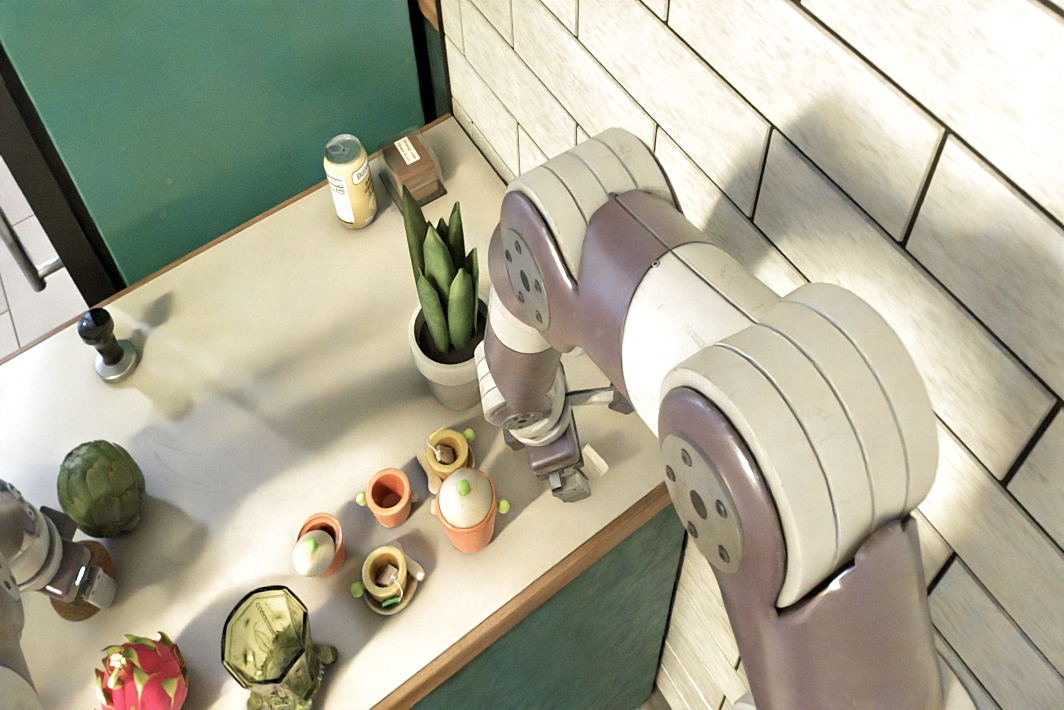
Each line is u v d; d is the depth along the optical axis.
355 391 1.164
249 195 1.374
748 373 0.328
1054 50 0.499
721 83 0.790
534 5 1.046
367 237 1.309
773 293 0.377
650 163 0.446
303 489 1.090
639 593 1.291
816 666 0.350
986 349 0.638
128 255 1.307
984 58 0.543
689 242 0.402
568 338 0.451
